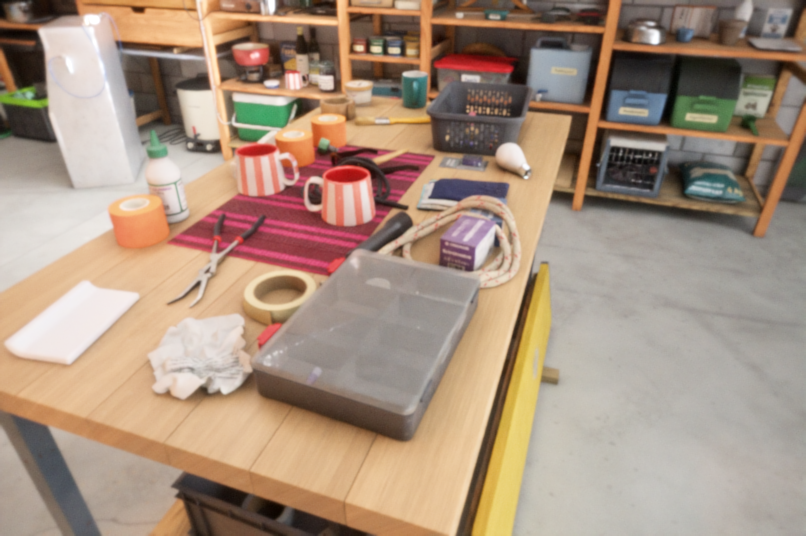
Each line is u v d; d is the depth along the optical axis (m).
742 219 2.776
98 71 2.803
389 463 0.567
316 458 0.572
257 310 0.759
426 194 1.122
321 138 1.310
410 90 1.652
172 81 3.901
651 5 2.732
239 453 0.577
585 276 2.314
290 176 1.213
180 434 0.599
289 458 0.572
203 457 0.576
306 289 0.795
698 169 2.768
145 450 0.610
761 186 2.982
